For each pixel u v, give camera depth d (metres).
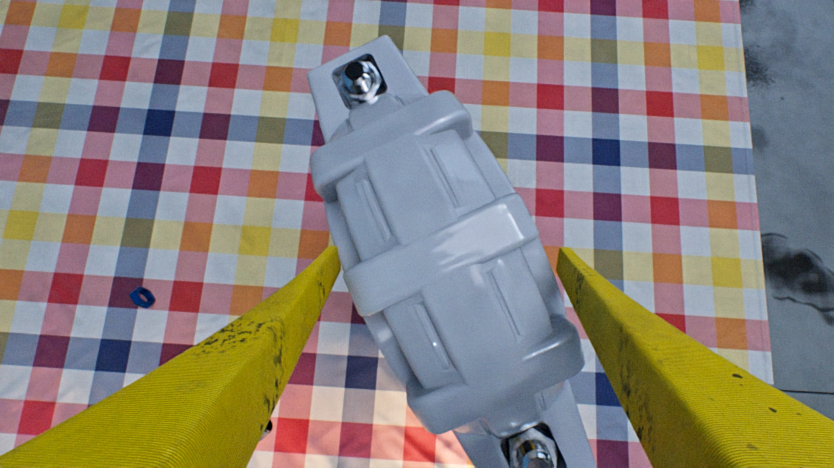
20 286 0.435
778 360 1.233
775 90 1.399
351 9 0.501
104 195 0.455
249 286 0.437
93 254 0.442
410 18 0.499
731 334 0.432
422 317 0.105
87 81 0.480
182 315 0.431
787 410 0.056
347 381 0.420
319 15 0.499
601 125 0.475
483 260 0.101
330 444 0.409
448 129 0.121
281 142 0.468
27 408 0.413
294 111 0.475
